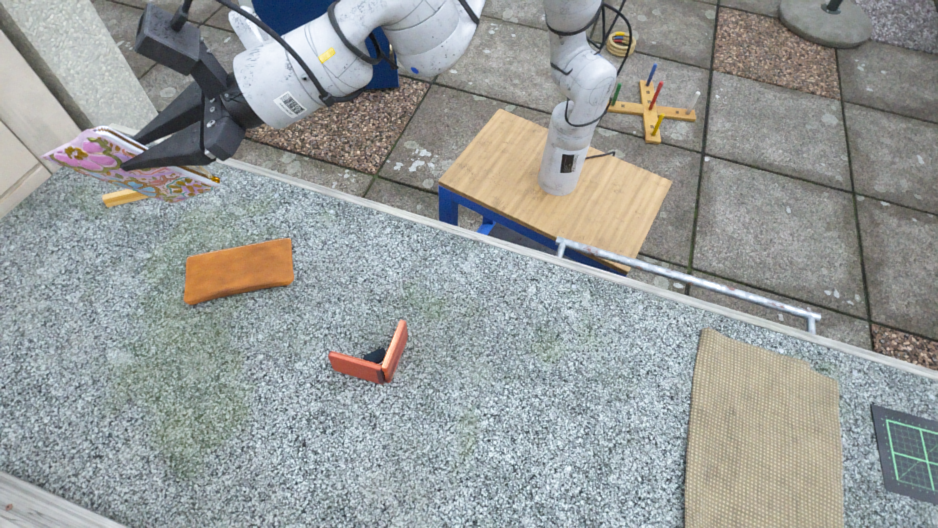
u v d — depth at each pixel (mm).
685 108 2239
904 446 755
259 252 881
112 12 2456
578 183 1167
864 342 1627
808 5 2640
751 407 778
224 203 961
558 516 678
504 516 675
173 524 649
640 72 2370
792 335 858
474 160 1194
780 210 1928
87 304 823
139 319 813
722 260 1784
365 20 419
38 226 907
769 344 847
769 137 2155
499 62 2364
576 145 1014
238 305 837
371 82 2158
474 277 894
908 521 697
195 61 419
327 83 453
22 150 952
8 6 860
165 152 479
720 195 1957
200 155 468
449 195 1173
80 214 928
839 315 1680
